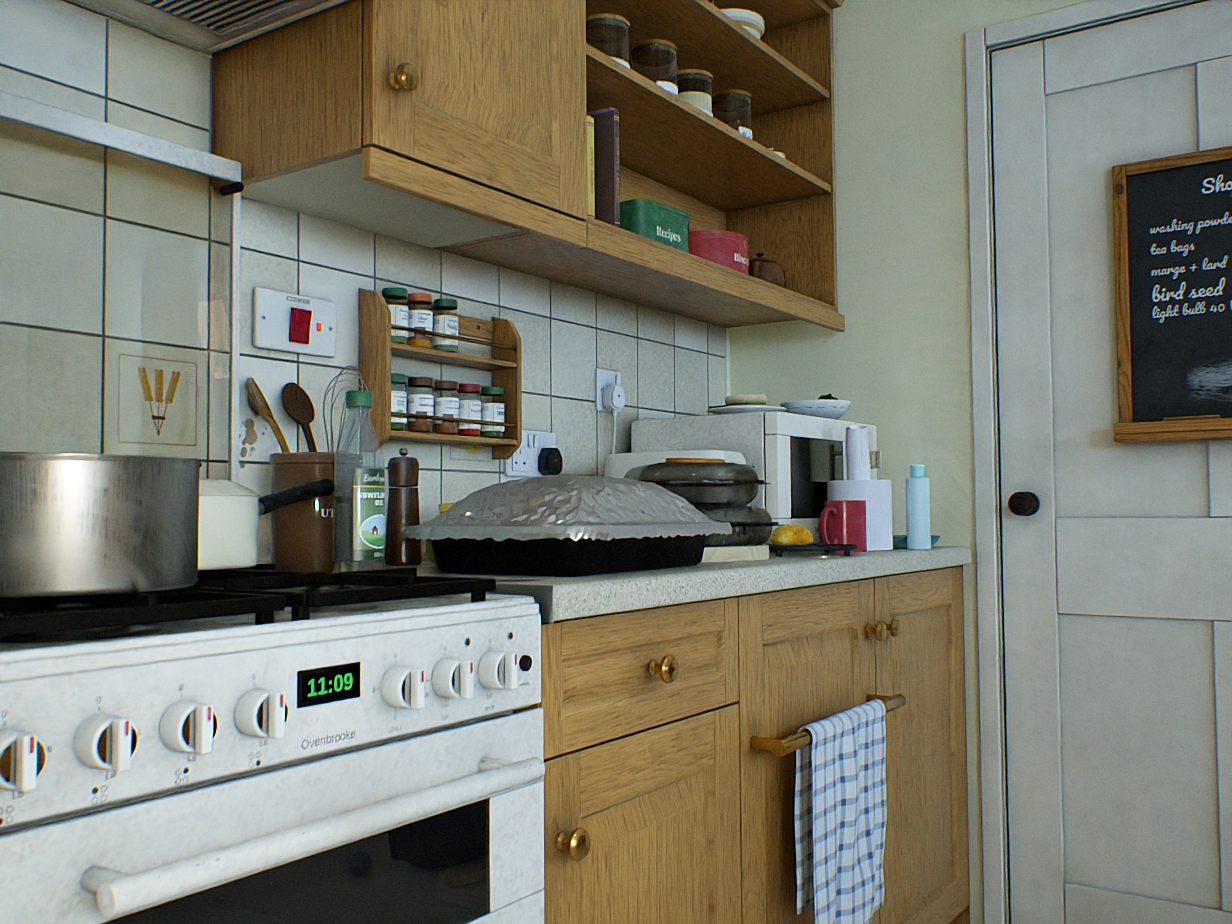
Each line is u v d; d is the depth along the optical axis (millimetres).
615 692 1319
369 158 1361
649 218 2035
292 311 1619
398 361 1817
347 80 1387
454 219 1708
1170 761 2190
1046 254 2345
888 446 2525
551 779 1201
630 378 2378
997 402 2398
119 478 839
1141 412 2222
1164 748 2197
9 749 696
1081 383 2305
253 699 856
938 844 2213
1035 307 2354
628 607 1298
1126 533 2240
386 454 1789
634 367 2392
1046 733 2316
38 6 1342
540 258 1973
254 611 911
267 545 1593
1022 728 2343
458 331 1928
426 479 1862
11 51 1313
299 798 903
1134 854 2221
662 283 2196
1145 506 2229
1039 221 2355
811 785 1654
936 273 2474
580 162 1716
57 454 815
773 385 2694
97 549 827
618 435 2334
